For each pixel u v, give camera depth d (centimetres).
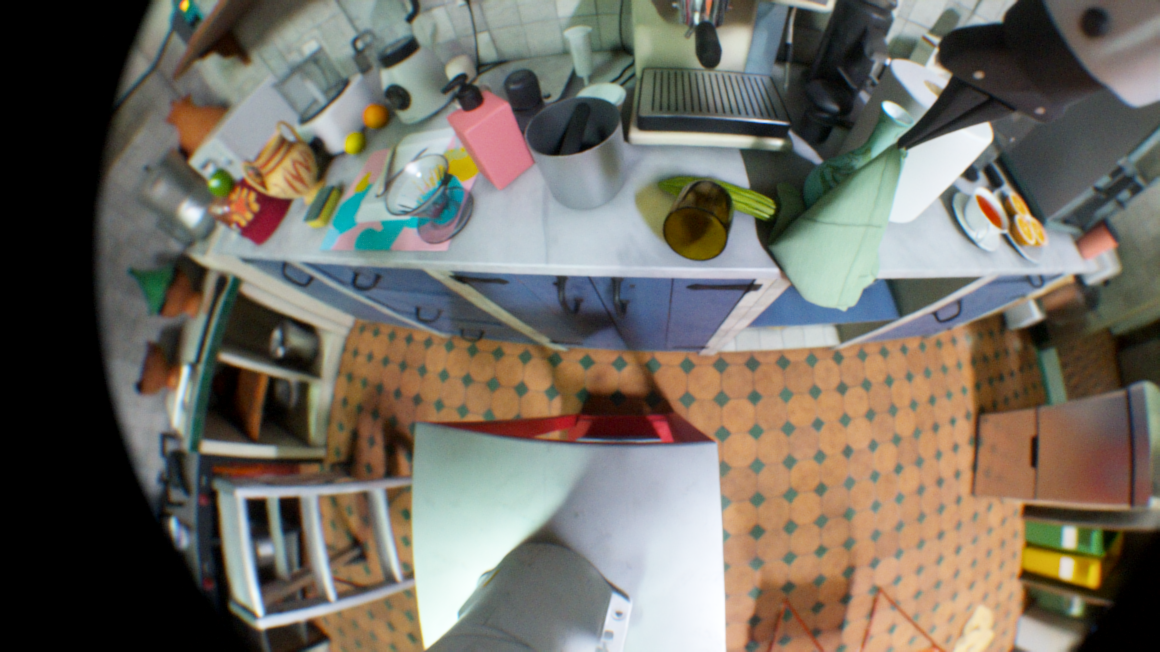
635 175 44.8
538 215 41.2
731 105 43.5
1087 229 39.7
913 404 103.5
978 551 60.4
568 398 109.0
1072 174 30.9
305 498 37.5
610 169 37.1
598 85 48.9
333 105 44.1
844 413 104.7
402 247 38.2
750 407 108.0
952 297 58.8
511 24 57.0
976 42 8.4
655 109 42.5
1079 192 29.6
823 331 112.4
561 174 34.4
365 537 66.0
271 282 67.9
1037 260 36.3
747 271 37.7
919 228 41.3
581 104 37.8
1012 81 8.4
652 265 37.6
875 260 38.0
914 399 104.6
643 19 41.1
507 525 23.8
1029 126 41.0
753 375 114.1
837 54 46.7
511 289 53.2
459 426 33.1
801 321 75.9
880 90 32.6
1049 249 40.2
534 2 52.9
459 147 48.8
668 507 26.0
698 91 45.2
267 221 37.9
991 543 60.2
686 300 55.8
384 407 99.0
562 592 16.9
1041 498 41.9
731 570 76.4
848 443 98.4
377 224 40.4
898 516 79.7
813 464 95.6
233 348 55.9
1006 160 50.4
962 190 46.8
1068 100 5.6
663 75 47.7
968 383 104.8
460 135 35.1
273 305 69.1
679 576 22.0
